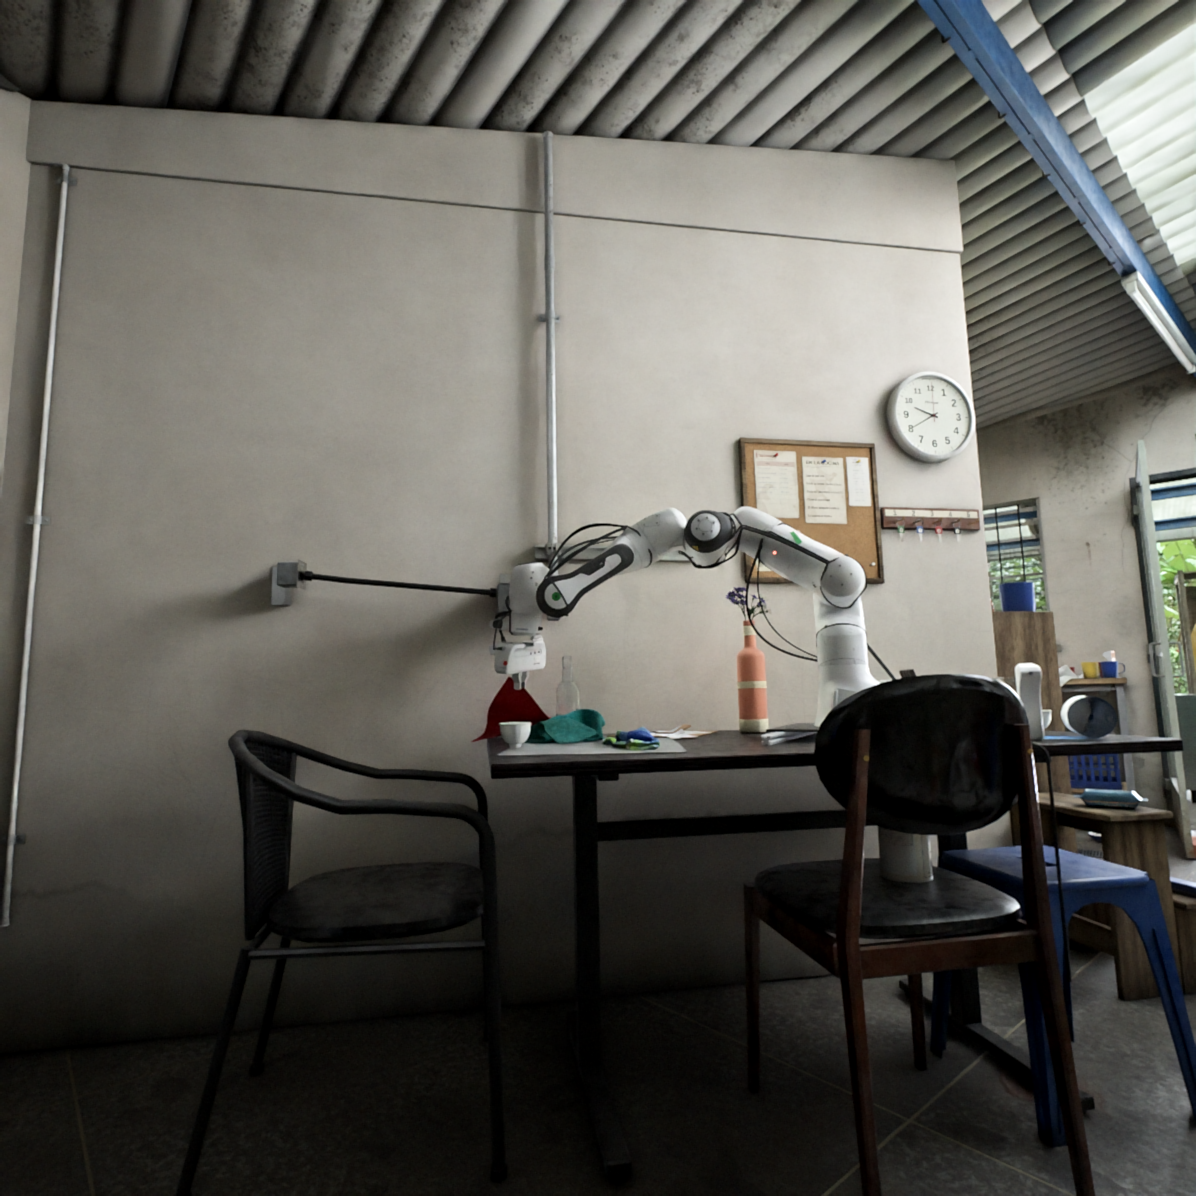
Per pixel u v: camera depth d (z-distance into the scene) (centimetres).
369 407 200.0
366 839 185.4
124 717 179.4
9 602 178.2
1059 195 269.2
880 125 230.0
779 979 199.3
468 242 211.3
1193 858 327.5
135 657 181.6
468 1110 140.1
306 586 190.9
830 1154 124.7
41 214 191.4
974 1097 141.1
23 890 170.9
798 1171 120.5
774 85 213.6
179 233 197.1
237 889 178.8
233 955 176.8
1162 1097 139.8
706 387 218.6
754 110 220.4
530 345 210.5
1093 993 187.2
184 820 178.7
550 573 164.9
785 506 216.6
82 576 181.8
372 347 202.3
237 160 201.7
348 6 178.6
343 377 199.8
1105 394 435.8
